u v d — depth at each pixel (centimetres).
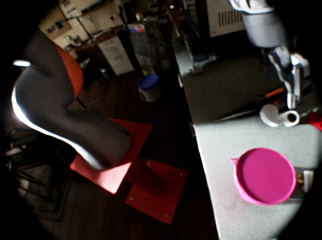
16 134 88.9
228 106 38.7
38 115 34.8
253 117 34.2
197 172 118.0
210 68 52.3
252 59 48.8
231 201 24.8
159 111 178.9
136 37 204.9
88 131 47.7
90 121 48.5
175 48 72.4
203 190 107.8
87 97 263.4
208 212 97.2
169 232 95.9
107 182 54.7
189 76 52.9
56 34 251.6
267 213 21.5
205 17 43.0
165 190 115.2
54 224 121.3
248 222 21.8
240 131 33.0
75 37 248.3
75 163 66.2
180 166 125.8
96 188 135.9
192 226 94.4
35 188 158.1
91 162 56.4
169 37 280.6
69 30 252.2
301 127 28.5
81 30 255.7
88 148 51.1
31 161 147.3
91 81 306.5
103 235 105.6
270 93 34.5
